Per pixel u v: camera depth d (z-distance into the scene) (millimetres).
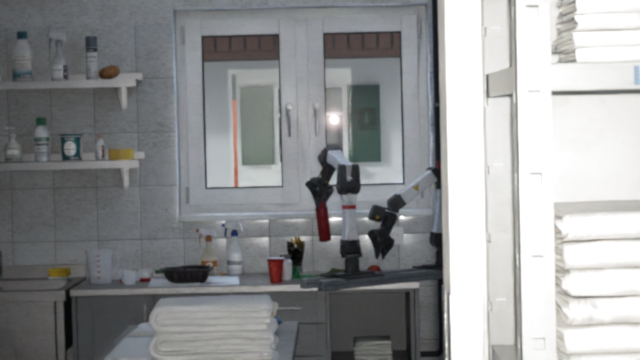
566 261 1848
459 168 2195
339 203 7485
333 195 7463
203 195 7468
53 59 7203
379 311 7353
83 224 7368
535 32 1781
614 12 1848
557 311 1951
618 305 1852
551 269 1791
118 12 7330
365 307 7352
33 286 7277
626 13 1840
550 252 1790
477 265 2200
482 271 2200
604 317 1849
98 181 7360
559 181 2194
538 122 1785
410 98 7443
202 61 7470
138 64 7337
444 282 2323
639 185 2194
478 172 2195
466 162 2194
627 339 1847
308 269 7368
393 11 7448
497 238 2186
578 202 2081
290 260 6958
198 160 7462
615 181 2194
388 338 7040
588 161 2193
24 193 7365
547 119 1785
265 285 6769
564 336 1850
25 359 6795
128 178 7354
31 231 7371
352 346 7360
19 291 6778
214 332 4301
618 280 1849
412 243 7359
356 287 6765
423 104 7463
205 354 4303
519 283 1799
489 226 2189
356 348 6960
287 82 7445
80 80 7080
